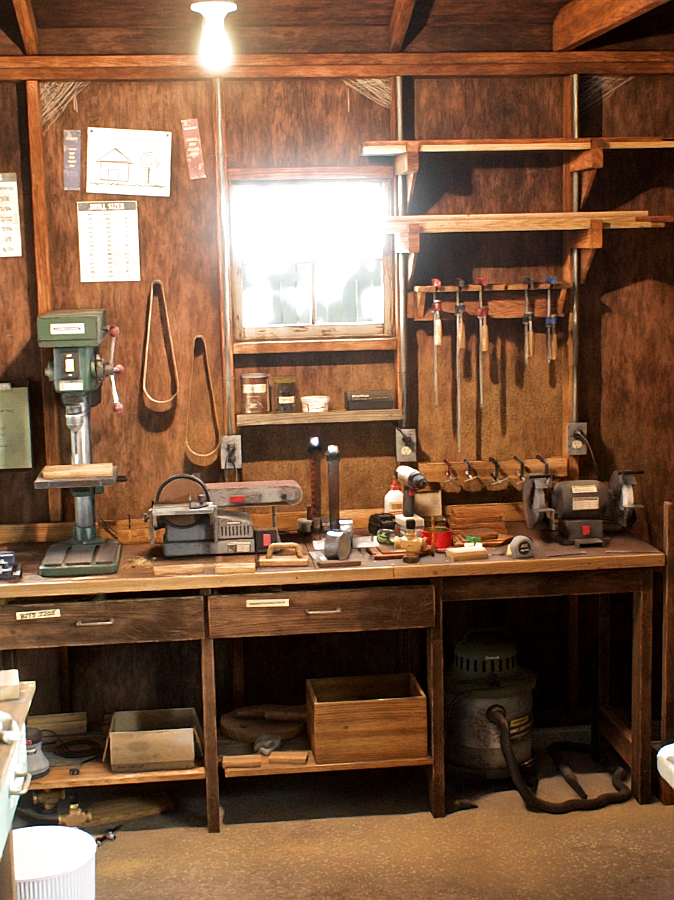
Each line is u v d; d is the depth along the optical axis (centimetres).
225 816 453.6
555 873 407.8
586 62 478.6
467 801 454.5
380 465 500.0
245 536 452.5
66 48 467.7
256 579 427.0
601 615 493.1
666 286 501.9
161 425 489.4
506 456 504.6
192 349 486.8
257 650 505.0
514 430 503.5
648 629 446.9
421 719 444.8
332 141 481.7
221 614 429.1
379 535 461.1
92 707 501.4
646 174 495.2
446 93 483.5
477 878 405.6
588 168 460.5
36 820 453.9
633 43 488.0
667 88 491.6
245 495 451.5
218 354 488.0
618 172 494.0
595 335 501.7
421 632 510.7
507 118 487.0
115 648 499.2
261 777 485.9
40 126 462.7
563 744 503.5
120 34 468.9
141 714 458.5
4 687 308.4
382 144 455.6
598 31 432.2
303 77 469.6
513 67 475.9
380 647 509.8
